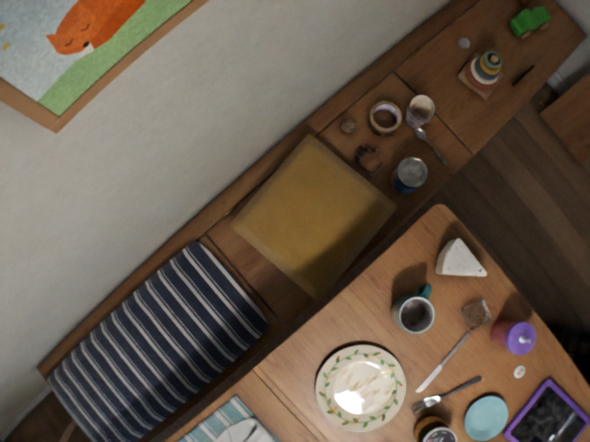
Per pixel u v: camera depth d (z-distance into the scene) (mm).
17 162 524
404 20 1267
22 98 418
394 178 1311
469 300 1010
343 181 1262
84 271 1027
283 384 998
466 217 1793
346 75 1324
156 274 1312
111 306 1337
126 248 1133
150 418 1239
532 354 988
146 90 640
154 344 1266
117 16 442
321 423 984
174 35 579
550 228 1777
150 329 1274
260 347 1312
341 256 1244
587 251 1758
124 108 634
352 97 1400
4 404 1321
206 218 1364
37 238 723
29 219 655
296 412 989
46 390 1664
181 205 1195
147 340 1268
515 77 1398
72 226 799
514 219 1786
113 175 774
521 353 886
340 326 1012
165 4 486
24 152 522
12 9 309
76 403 1248
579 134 1693
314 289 1257
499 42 1415
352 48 1157
